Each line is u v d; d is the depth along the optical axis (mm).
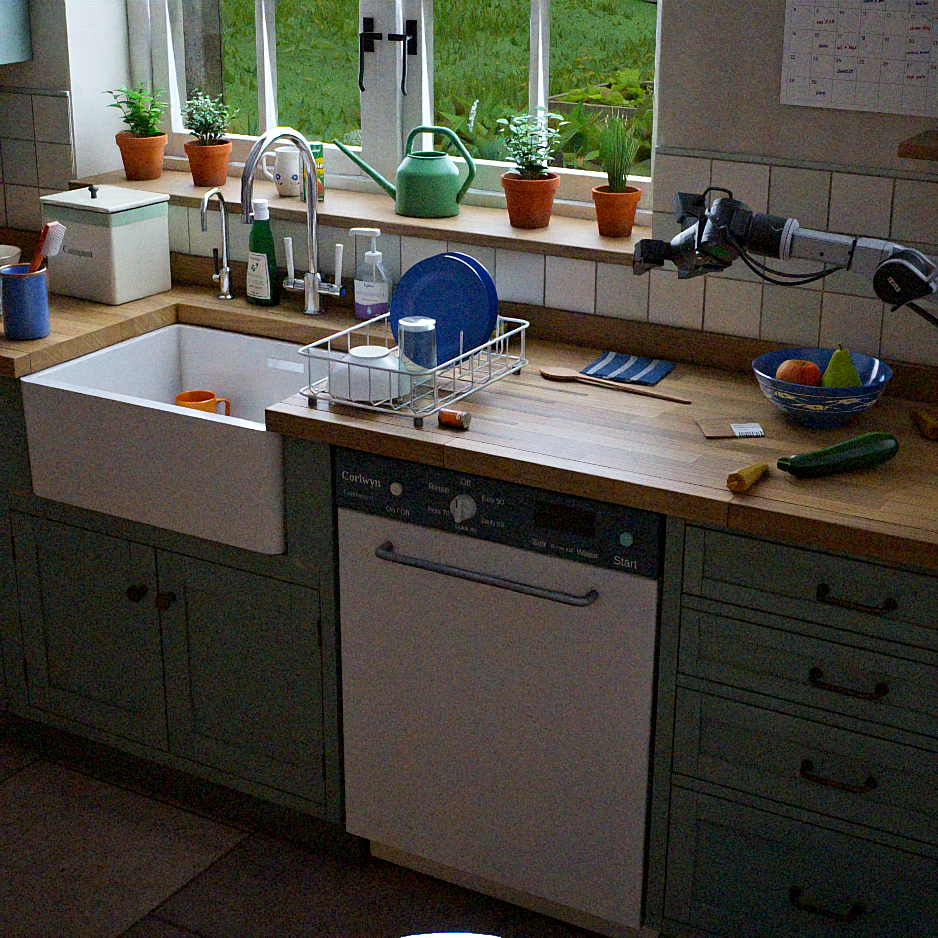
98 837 3203
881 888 2501
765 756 2536
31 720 3490
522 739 2757
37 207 3774
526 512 2612
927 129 2716
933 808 2416
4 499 3233
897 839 2454
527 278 3178
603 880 2760
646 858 2720
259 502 2865
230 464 2871
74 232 3413
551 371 2971
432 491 2693
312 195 3279
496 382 2930
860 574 2357
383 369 2683
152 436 2945
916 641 2344
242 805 3237
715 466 2534
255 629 3002
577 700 2676
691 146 2937
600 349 3128
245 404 3398
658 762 2632
